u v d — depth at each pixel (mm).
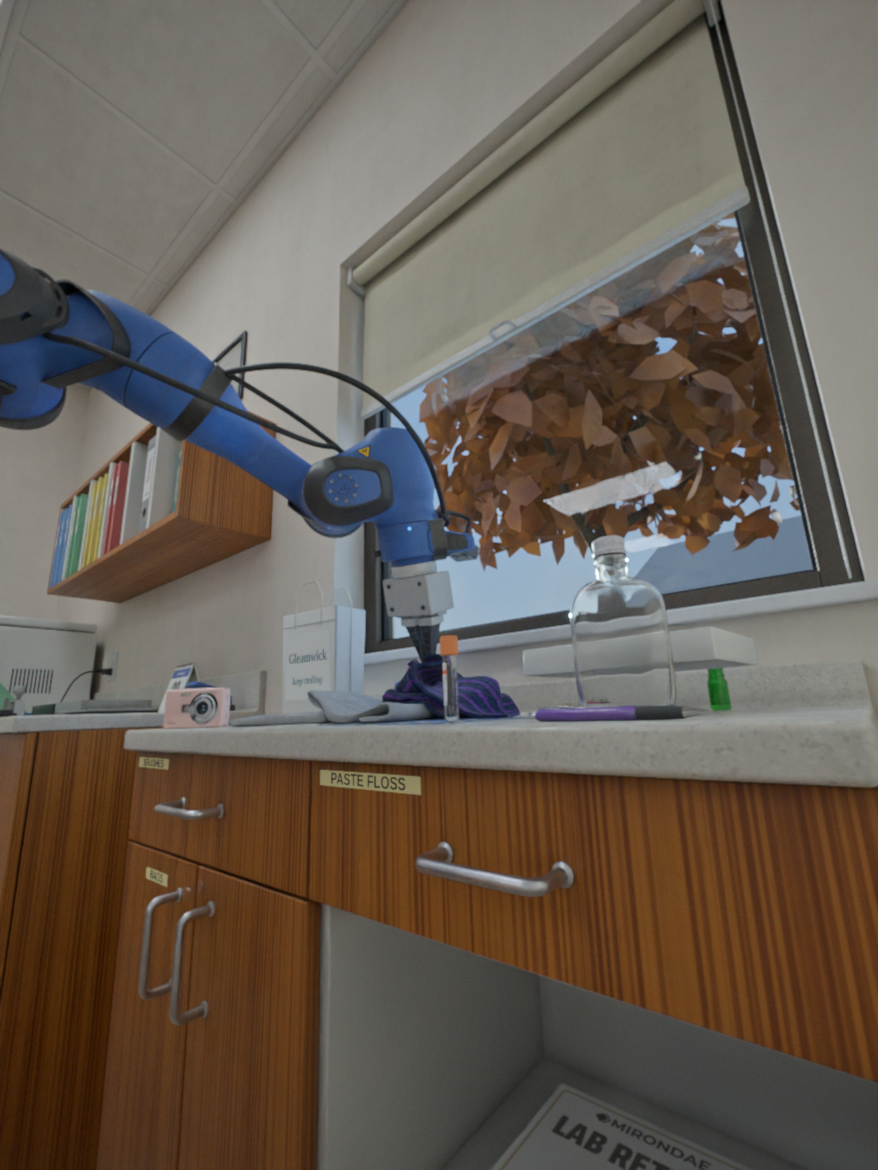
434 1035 560
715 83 852
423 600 680
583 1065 668
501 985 660
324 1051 465
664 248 860
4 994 837
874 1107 492
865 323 608
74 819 952
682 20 887
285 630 968
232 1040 522
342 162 1501
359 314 1438
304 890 488
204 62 1530
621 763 299
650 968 289
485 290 1118
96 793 985
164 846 682
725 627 652
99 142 1732
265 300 1681
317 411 1361
